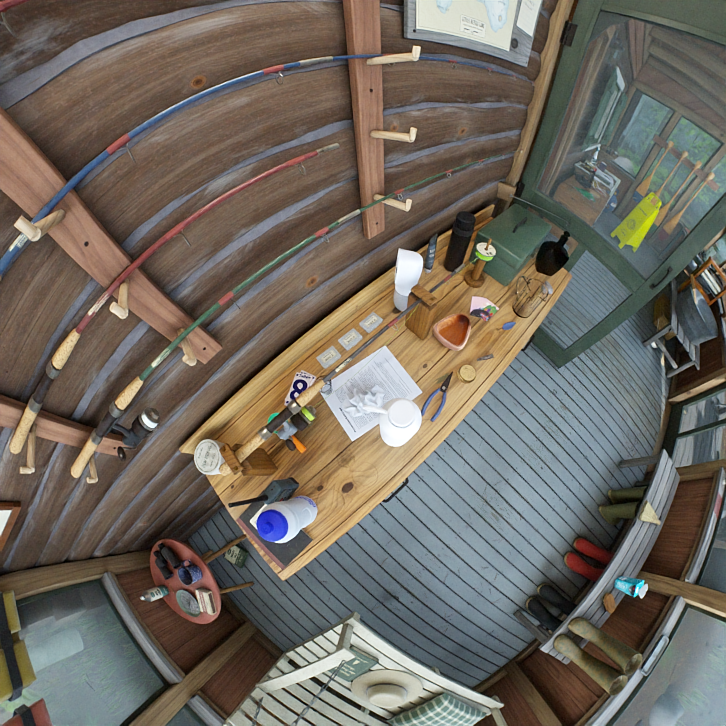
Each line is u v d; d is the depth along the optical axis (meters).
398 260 0.631
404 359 0.780
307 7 0.097
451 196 0.763
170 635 0.514
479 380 0.747
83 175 0.097
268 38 0.121
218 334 0.521
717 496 0.421
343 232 0.586
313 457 0.681
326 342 0.814
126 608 0.409
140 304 0.299
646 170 1.465
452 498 1.328
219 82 0.150
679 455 1.208
